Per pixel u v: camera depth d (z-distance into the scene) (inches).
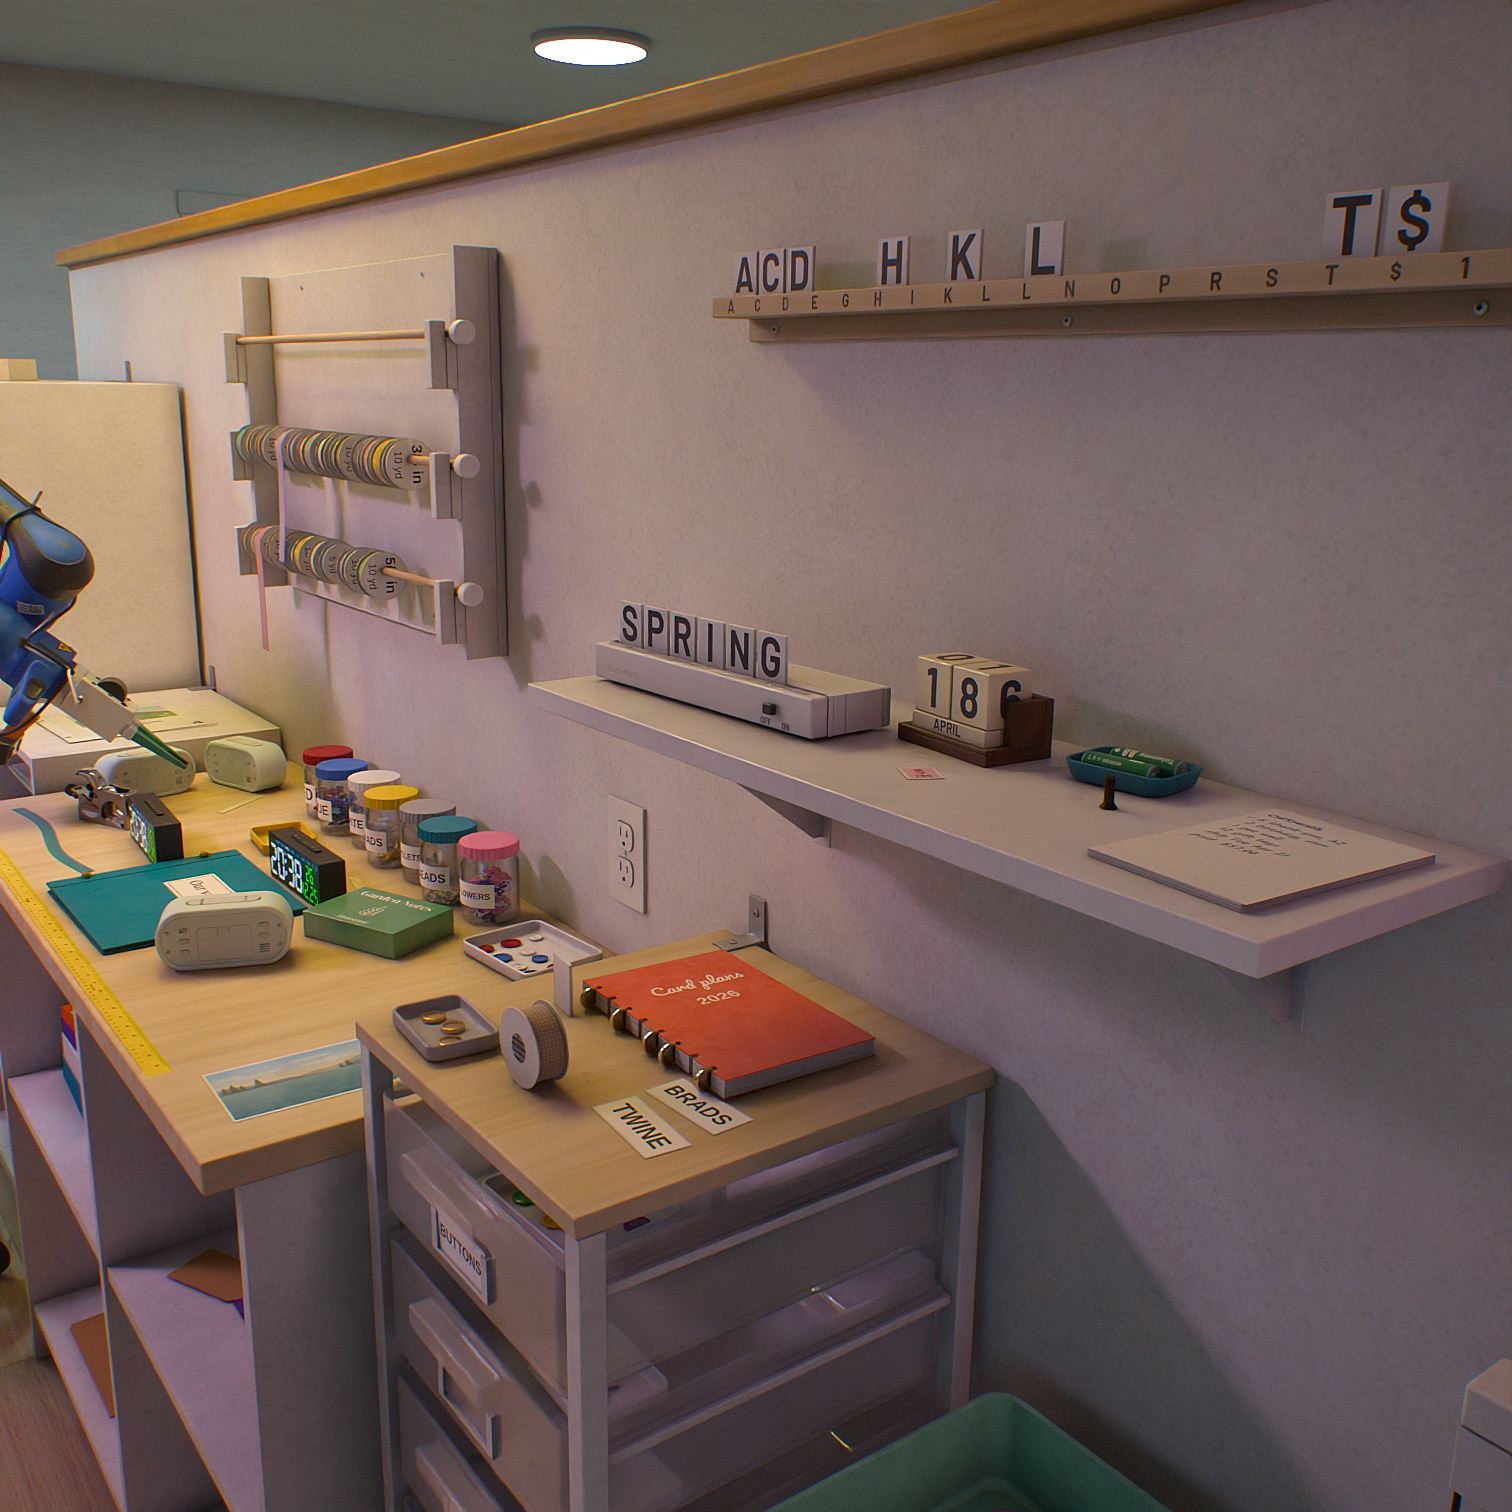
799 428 48.52
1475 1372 33.45
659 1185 37.53
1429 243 29.62
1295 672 34.82
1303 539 34.19
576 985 49.83
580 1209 36.40
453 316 62.96
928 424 43.64
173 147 195.02
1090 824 33.26
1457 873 30.25
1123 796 35.57
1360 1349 35.82
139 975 59.98
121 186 192.29
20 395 96.12
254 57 177.36
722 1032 44.89
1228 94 34.25
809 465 48.35
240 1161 46.49
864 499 46.38
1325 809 34.65
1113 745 39.57
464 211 65.42
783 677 41.78
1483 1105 32.46
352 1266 49.79
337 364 78.10
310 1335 49.37
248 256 88.36
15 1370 90.17
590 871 64.03
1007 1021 44.26
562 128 56.48
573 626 62.41
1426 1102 33.55
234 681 101.63
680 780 57.21
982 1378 47.35
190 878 70.23
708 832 56.10
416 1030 45.86
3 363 109.42
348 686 84.38
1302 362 33.63
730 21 156.22
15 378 110.45
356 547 74.56
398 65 180.75
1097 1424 43.43
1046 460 40.15
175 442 102.37
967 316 41.41
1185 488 36.63
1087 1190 42.51
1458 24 29.86
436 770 75.92
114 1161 67.86
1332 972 35.08
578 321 58.85
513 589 66.39
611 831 61.75
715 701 43.40
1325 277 30.99
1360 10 31.46
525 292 61.98
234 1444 57.31
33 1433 84.85
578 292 58.56
